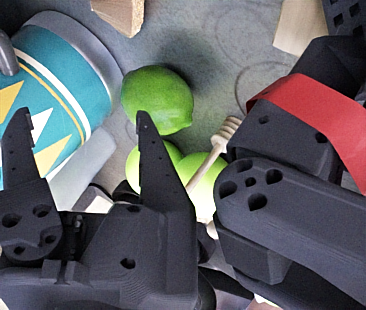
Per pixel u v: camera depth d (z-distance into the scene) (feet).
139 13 0.937
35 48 1.086
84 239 0.438
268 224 0.350
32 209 0.426
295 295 0.457
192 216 0.470
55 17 1.148
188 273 0.423
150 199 0.495
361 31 0.580
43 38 1.106
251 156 0.447
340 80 0.552
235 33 0.849
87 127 1.191
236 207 0.367
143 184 0.517
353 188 1.012
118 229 0.421
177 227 0.458
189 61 1.006
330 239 0.326
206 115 1.144
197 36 0.922
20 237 0.403
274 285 0.471
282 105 0.456
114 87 1.216
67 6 1.125
